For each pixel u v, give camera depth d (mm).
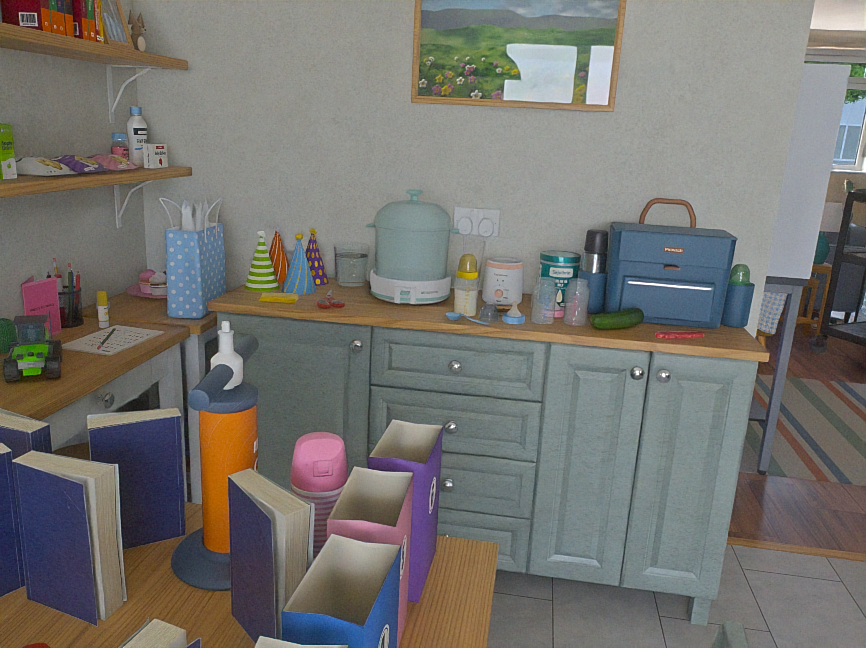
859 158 7471
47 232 1928
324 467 831
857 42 7097
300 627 562
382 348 1902
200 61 2230
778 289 2720
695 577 1930
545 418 1879
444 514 1997
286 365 1959
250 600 776
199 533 956
